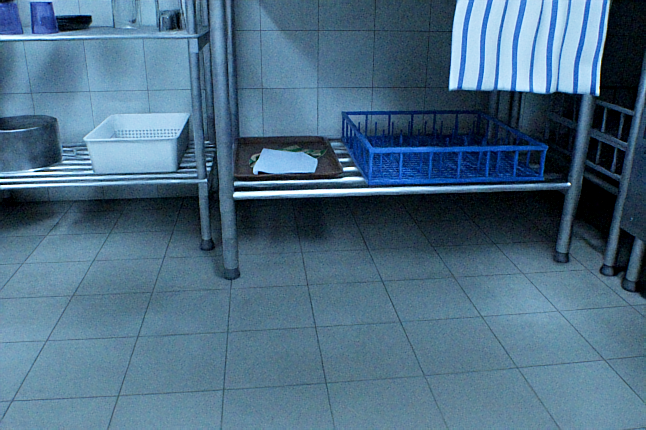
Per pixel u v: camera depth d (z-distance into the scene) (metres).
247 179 1.490
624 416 0.996
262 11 1.877
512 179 1.522
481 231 1.801
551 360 1.158
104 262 1.563
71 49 1.844
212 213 1.924
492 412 1.010
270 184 1.516
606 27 1.263
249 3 1.863
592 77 1.301
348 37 1.944
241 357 1.161
